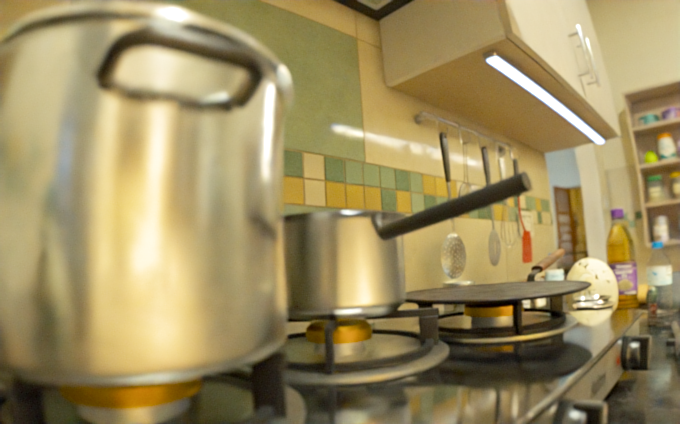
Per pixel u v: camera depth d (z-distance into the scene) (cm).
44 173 14.8
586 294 76.1
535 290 48.0
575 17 114.8
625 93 206.4
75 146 15.2
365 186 84.6
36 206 14.6
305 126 76.1
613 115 128.1
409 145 95.9
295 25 77.5
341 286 37.1
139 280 15.9
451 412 22.8
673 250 198.3
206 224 18.3
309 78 78.2
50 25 15.3
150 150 16.7
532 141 139.8
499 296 45.1
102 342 14.8
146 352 15.6
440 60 80.9
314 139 77.1
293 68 75.9
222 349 18.1
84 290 14.8
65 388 19.7
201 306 17.6
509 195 29.2
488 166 107.1
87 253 15.0
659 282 66.6
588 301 66.1
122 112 16.2
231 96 20.1
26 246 14.3
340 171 80.4
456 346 42.3
